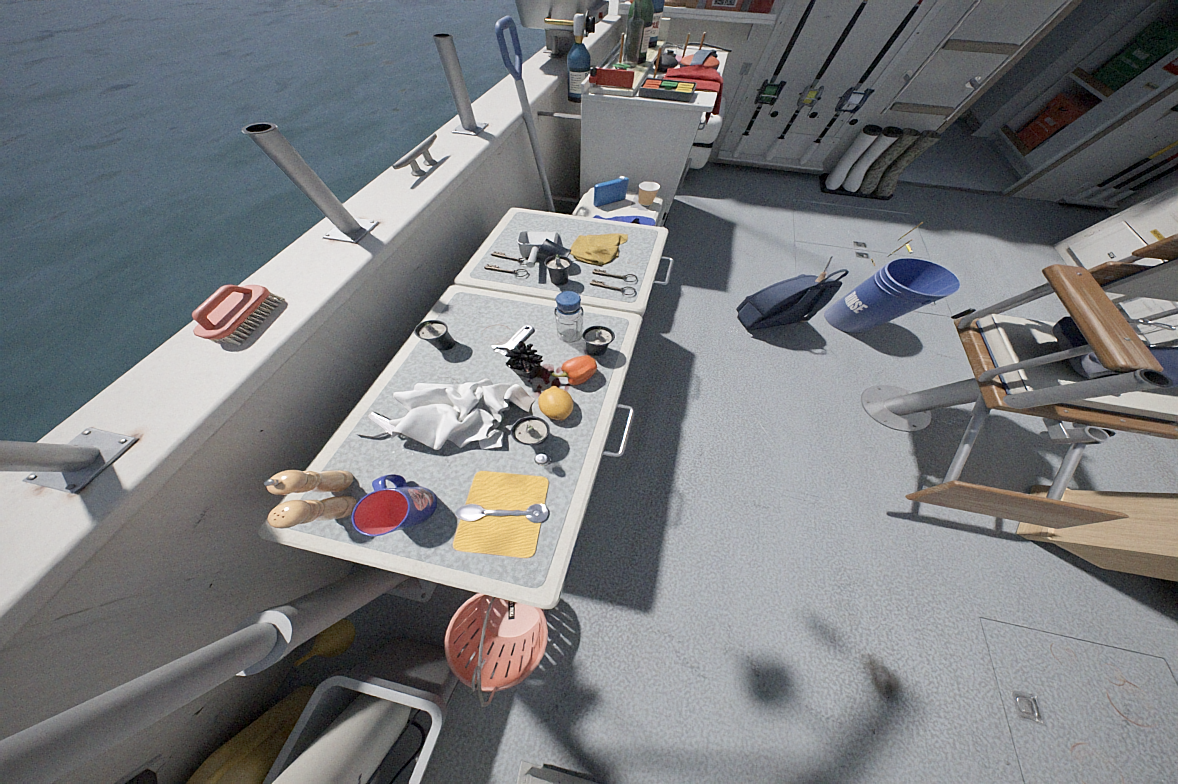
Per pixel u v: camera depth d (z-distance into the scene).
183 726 0.626
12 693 0.394
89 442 0.445
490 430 0.597
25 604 0.364
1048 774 0.795
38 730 0.306
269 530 0.531
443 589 0.975
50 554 0.379
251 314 0.561
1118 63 2.035
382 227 0.721
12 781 0.276
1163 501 0.894
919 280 1.356
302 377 0.633
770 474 1.175
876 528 1.085
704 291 1.672
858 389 1.373
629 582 0.992
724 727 0.829
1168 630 0.951
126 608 0.478
